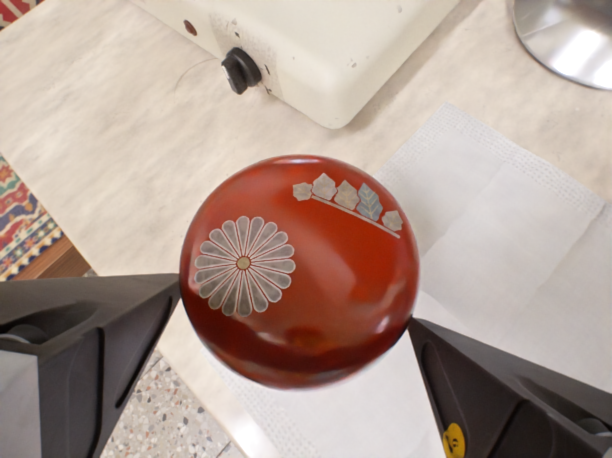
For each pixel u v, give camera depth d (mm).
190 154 230
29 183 235
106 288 74
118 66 265
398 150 215
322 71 168
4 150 247
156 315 82
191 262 87
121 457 931
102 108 251
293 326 79
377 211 91
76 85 262
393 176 209
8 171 770
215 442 922
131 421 960
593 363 165
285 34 176
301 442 164
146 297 74
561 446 52
